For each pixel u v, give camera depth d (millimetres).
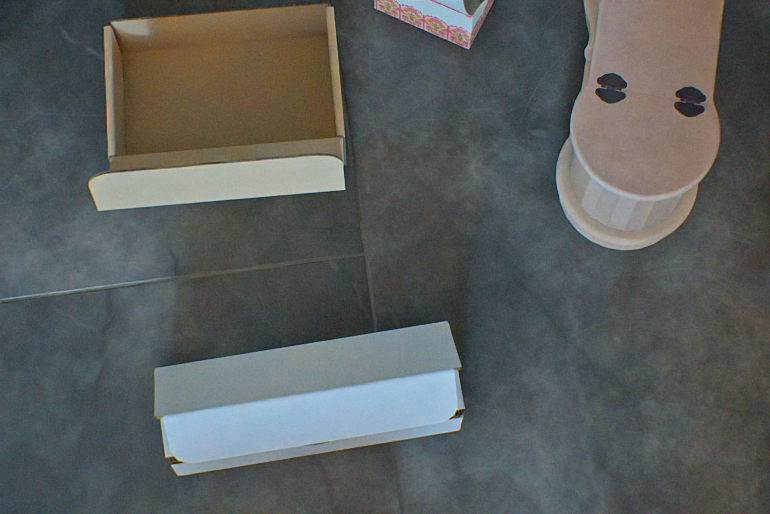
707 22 1647
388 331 1644
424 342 1616
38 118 1794
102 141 1785
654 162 1600
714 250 1745
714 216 1756
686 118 1614
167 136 1783
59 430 1687
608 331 1718
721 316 1722
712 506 1660
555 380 1702
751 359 1708
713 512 1658
